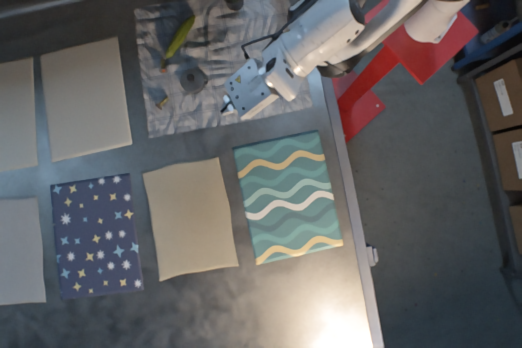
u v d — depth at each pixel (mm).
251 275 869
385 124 1881
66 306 855
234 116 910
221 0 947
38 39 933
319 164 899
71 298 856
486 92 1720
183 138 905
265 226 881
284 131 909
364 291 867
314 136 907
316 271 871
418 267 1799
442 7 777
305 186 893
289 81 432
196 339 850
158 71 921
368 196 1838
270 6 945
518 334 1762
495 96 1660
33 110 909
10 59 926
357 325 857
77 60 925
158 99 914
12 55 927
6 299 853
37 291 857
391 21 458
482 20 1766
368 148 1866
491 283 1791
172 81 920
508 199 1722
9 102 911
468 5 1774
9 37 933
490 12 1772
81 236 874
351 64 516
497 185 1733
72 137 902
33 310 852
